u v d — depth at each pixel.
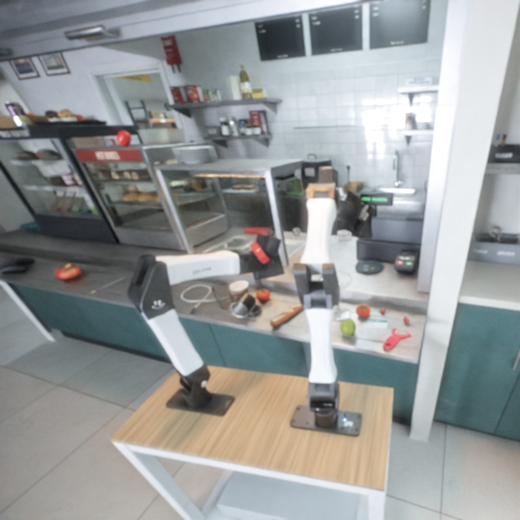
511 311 1.055
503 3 0.598
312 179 2.719
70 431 1.662
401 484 1.362
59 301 2.042
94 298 1.304
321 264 0.610
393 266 1.345
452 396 1.396
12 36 1.090
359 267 1.338
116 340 2.102
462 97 0.702
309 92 2.718
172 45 2.833
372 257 1.381
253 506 1.080
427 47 2.289
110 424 1.694
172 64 2.939
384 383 1.432
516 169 1.052
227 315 1.133
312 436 0.753
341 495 1.103
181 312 1.162
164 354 1.989
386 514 1.259
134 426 0.795
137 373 2.046
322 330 0.671
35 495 1.371
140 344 2.019
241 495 1.114
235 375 0.948
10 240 1.869
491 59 0.649
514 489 1.328
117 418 1.728
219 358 1.791
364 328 1.032
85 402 1.838
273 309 1.160
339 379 1.528
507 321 1.082
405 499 1.307
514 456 1.458
